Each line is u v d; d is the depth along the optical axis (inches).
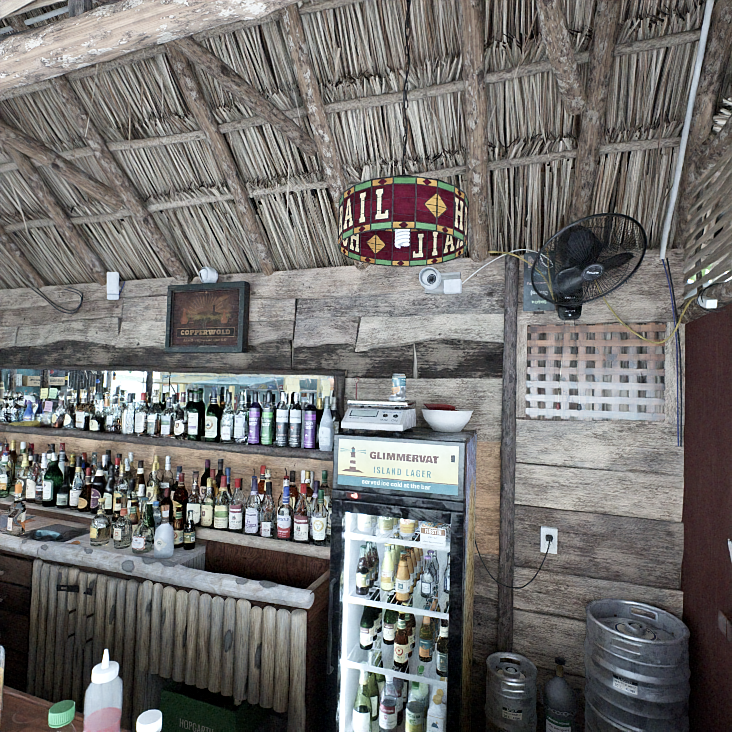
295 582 94.77
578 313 91.03
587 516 90.92
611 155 85.39
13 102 110.39
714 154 70.37
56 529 111.30
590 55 73.03
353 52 85.00
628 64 75.97
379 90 86.56
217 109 97.28
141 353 132.11
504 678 83.06
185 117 99.46
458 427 86.80
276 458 114.82
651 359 88.13
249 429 107.97
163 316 128.88
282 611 76.85
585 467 91.41
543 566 93.23
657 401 87.51
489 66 80.54
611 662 75.13
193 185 113.71
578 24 74.57
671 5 69.99
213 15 24.71
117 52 27.63
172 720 88.49
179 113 101.09
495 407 97.65
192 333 121.83
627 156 85.11
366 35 83.01
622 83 77.94
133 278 142.02
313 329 113.00
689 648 81.34
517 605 94.79
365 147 95.88
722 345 68.88
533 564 93.82
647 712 72.00
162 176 114.54
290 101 92.41
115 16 26.00
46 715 40.15
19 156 114.19
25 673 98.57
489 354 99.39
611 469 90.00
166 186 116.16
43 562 98.90
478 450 98.63
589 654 79.17
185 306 122.98
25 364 148.02
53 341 143.15
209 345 119.54
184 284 126.98
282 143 99.43
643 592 87.38
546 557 93.17
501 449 95.01
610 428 90.15
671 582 86.00
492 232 101.14
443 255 64.80
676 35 70.37
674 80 76.36
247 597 79.94
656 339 87.99
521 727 82.14
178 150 108.48
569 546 91.79
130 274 141.01
